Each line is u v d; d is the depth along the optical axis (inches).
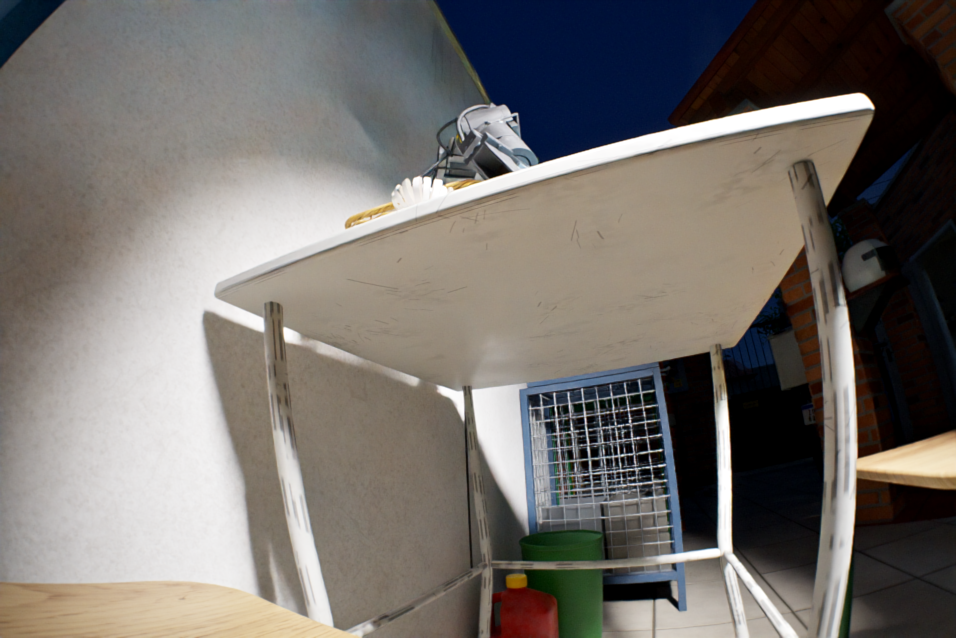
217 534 13.08
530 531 47.41
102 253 11.14
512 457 47.86
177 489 12.14
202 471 13.41
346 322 17.82
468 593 30.40
